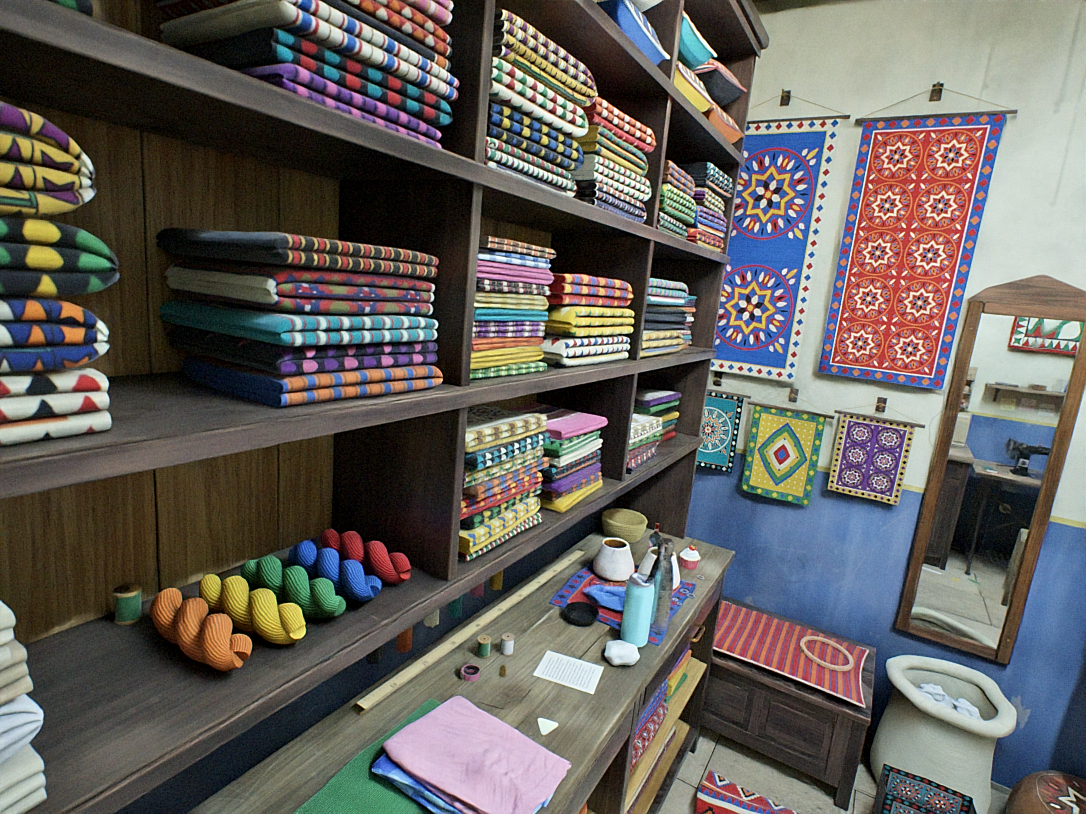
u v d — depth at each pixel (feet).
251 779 3.380
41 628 2.393
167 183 2.497
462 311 2.884
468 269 2.838
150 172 2.436
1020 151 6.672
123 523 2.589
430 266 2.712
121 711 2.068
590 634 5.122
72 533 2.427
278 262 2.066
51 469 1.499
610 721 4.104
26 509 2.279
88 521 2.470
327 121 1.996
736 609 8.290
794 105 7.811
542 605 5.515
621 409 5.038
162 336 2.589
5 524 2.231
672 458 6.168
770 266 8.061
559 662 4.692
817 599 8.402
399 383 2.625
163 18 2.377
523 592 5.671
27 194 1.430
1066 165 6.484
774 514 8.575
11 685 1.595
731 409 8.583
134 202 2.405
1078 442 6.708
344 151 2.409
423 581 3.139
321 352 2.286
